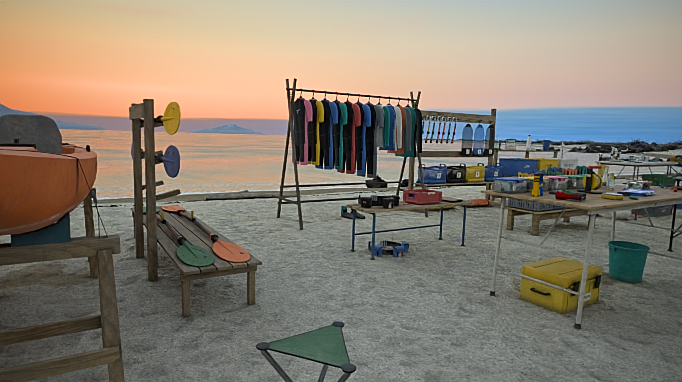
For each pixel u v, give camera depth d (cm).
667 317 278.0
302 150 527.4
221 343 227.0
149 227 313.2
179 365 204.5
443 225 555.1
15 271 331.4
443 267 372.9
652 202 273.7
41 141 300.6
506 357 220.7
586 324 263.7
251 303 278.4
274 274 341.5
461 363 213.5
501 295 309.2
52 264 351.0
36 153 153.7
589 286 291.2
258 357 213.8
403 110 598.3
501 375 203.6
